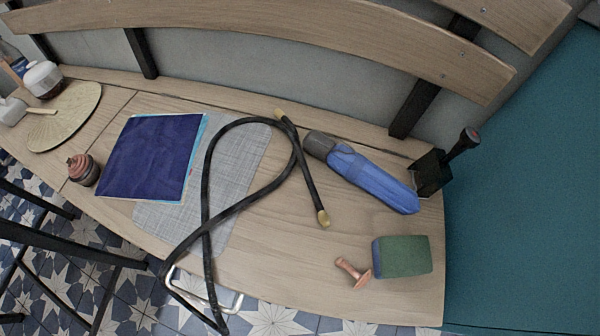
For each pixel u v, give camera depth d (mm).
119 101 418
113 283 430
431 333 575
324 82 418
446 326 291
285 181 361
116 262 439
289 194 349
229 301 590
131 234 269
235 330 540
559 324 114
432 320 253
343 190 366
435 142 467
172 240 278
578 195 143
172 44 401
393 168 405
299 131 425
